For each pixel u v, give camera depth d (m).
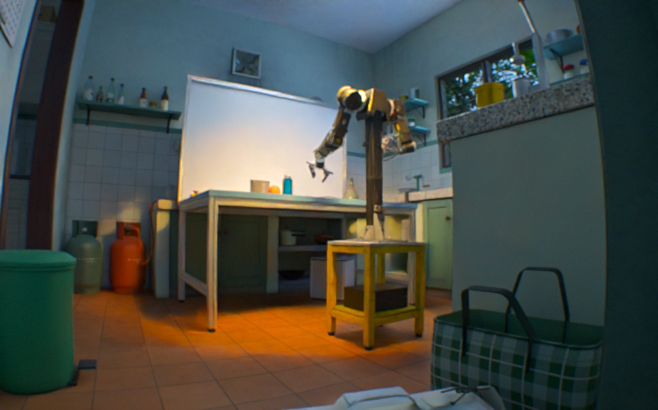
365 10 3.549
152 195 3.083
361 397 0.476
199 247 2.730
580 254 0.696
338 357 1.412
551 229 0.763
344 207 2.215
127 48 3.030
